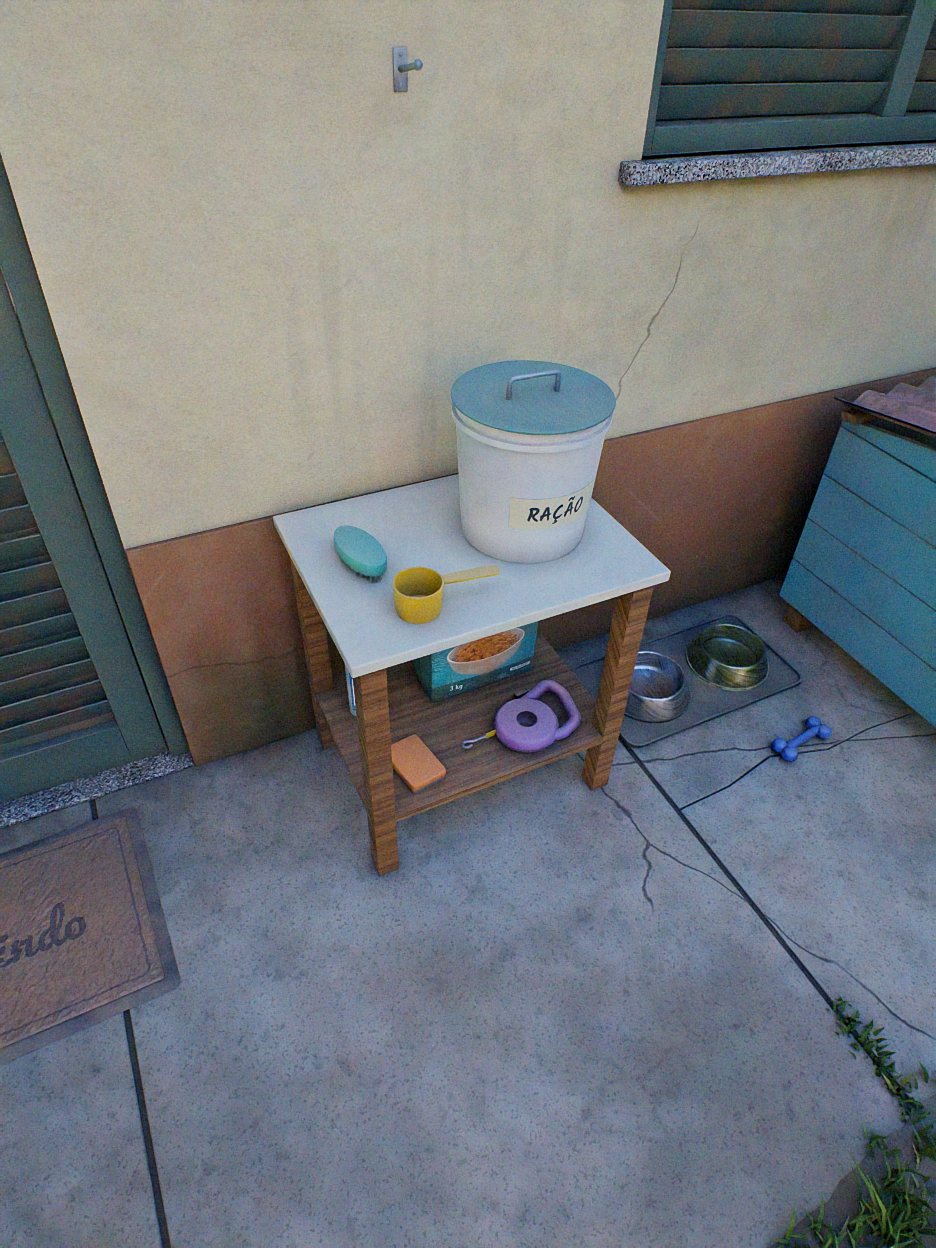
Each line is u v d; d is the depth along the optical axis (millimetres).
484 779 1406
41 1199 1051
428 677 1509
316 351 1199
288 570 1414
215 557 1331
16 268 985
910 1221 1033
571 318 1363
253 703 1577
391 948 1340
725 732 1726
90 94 886
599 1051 1222
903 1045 1236
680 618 2010
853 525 1709
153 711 1554
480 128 1101
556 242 1261
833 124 1384
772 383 1686
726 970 1324
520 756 1448
